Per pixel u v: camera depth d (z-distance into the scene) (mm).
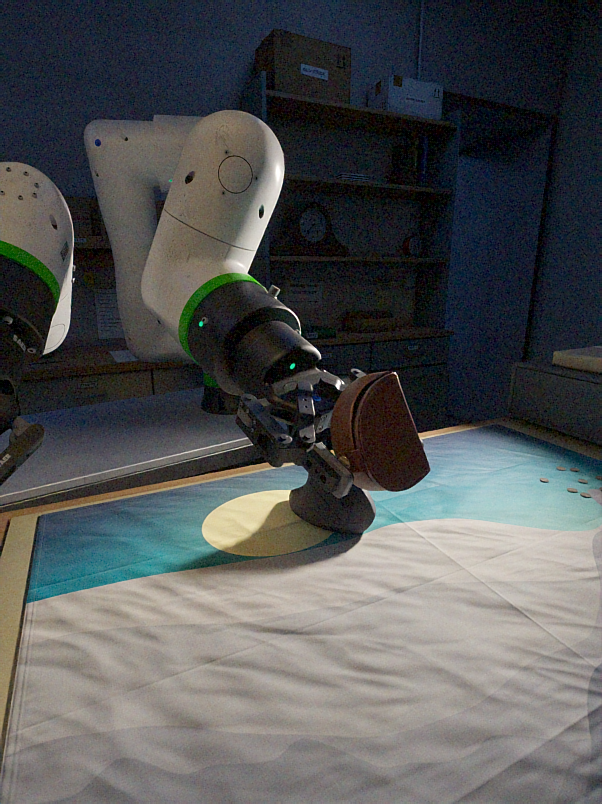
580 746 261
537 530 486
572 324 2815
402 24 2152
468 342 3552
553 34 2552
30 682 306
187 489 585
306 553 450
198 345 409
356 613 369
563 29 2573
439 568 425
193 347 419
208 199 412
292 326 429
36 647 335
